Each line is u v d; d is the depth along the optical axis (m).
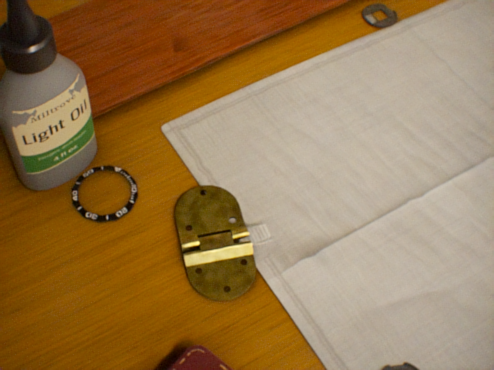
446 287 0.376
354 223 0.399
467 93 0.455
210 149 0.428
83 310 0.369
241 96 0.452
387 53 0.475
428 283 0.377
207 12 0.485
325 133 0.435
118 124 0.440
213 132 0.435
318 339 0.359
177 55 0.461
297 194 0.410
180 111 0.446
